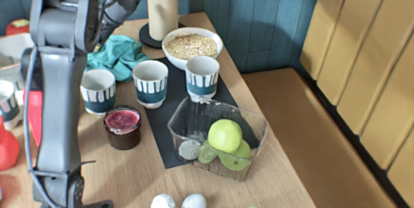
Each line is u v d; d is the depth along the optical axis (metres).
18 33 1.147
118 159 0.904
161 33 1.207
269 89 1.524
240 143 0.811
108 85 0.995
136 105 1.032
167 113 1.008
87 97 0.939
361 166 1.269
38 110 0.757
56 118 0.660
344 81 1.365
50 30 0.627
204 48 1.126
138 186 0.853
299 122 1.401
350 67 1.326
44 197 0.677
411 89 1.084
